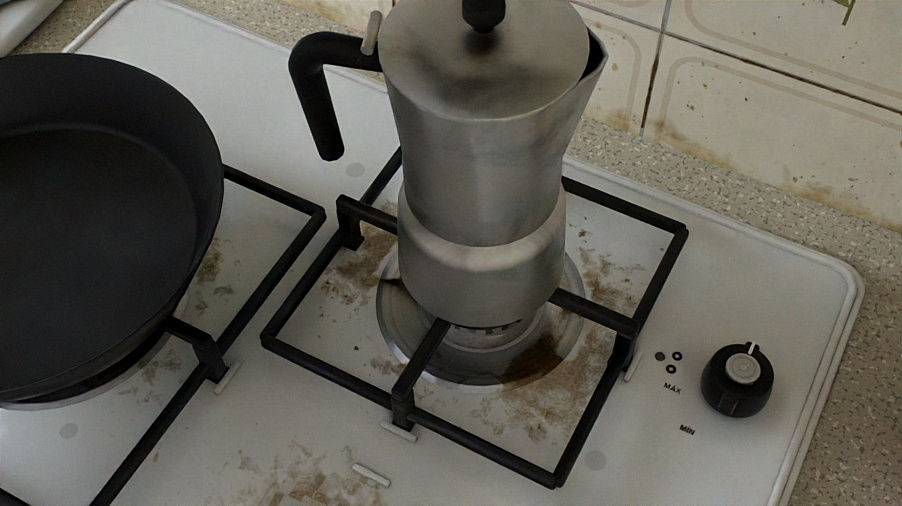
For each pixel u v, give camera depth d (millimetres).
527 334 624
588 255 657
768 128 663
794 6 584
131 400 603
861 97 609
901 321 638
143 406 601
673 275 648
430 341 570
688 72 660
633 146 722
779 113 649
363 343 623
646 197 683
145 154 644
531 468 552
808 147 659
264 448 584
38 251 603
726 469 573
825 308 632
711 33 627
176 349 622
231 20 801
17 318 577
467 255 527
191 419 595
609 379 582
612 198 656
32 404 601
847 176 662
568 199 683
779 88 634
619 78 694
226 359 618
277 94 742
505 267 530
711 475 571
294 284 648
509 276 537
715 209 689
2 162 642
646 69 676
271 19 801
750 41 617
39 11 785
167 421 572
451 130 441
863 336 632
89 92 646
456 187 481
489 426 590
